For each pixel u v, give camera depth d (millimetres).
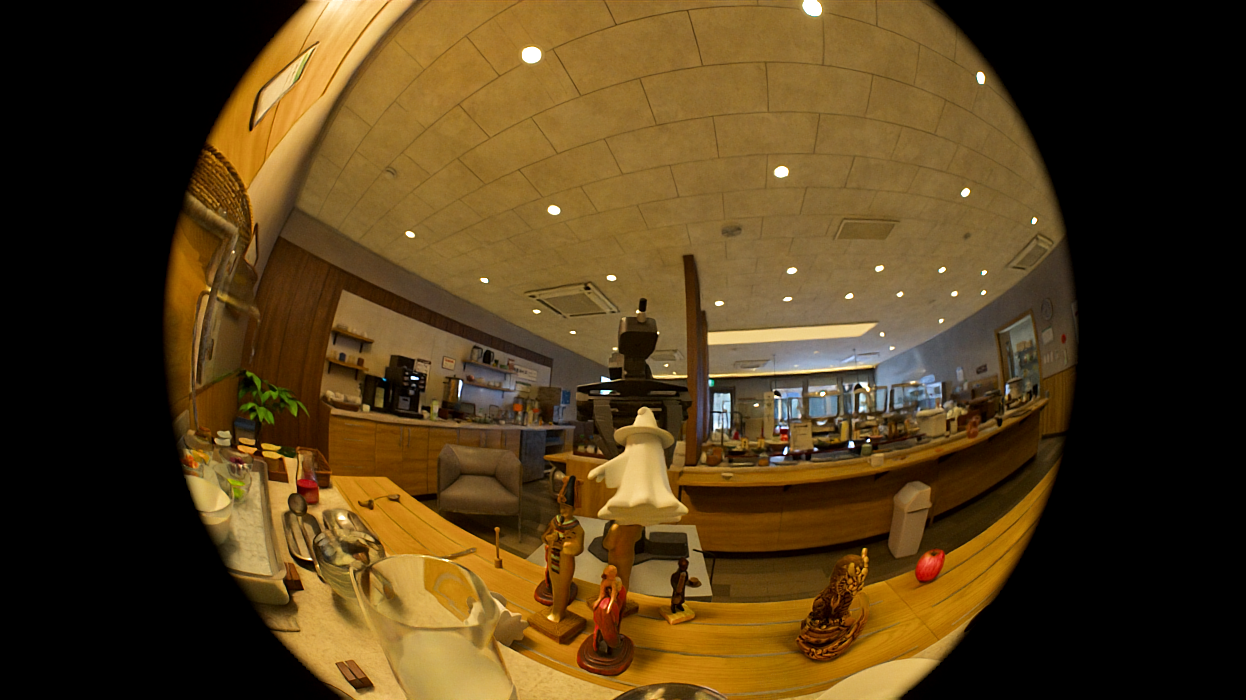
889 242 1663
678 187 1635
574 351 6570
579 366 6860
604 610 239
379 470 1698
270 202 516
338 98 566
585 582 445
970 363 2446
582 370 6994
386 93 730
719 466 1877
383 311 2426
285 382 1236
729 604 341
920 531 775
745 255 2321
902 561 739
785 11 424
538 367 5281
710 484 1587
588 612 338
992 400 892
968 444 808
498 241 2288
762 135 1136
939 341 3595
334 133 791
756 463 1881
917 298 2453
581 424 6500
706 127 1163
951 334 3129
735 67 788
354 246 2010
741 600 1043
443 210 1810
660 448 255
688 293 2325
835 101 773
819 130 984
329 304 1773
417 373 2387
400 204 1648
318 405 1573
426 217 1862
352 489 545
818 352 5655
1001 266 1009
